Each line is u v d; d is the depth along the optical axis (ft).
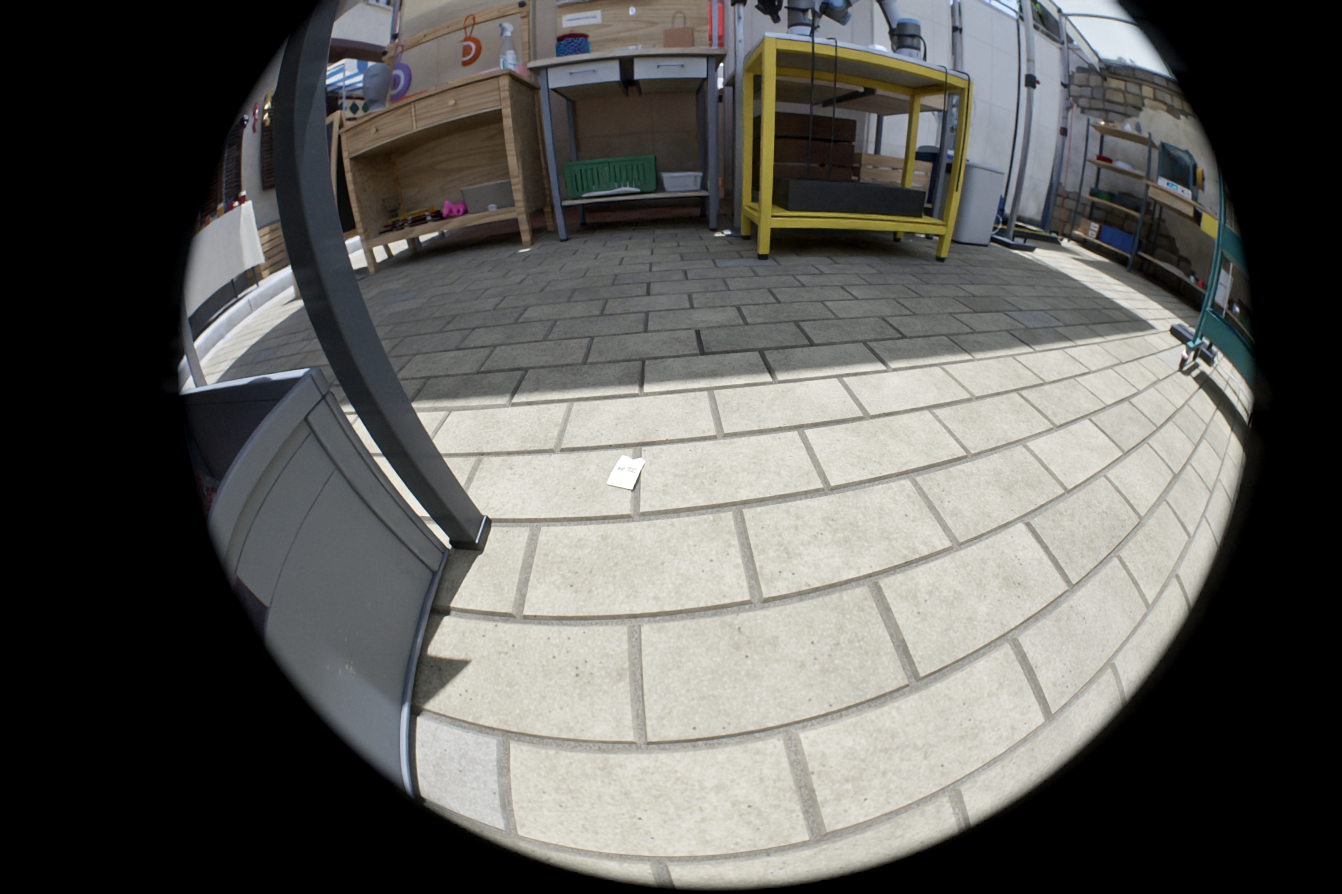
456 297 2.877
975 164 4.170
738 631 0.733
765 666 0.654
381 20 7.656
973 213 4.577
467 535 0.840
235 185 3.723
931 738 0.428
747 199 4.139
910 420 1.397
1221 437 0.789
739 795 0.382
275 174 0.279
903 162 4.459
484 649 0.626
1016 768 0.240
